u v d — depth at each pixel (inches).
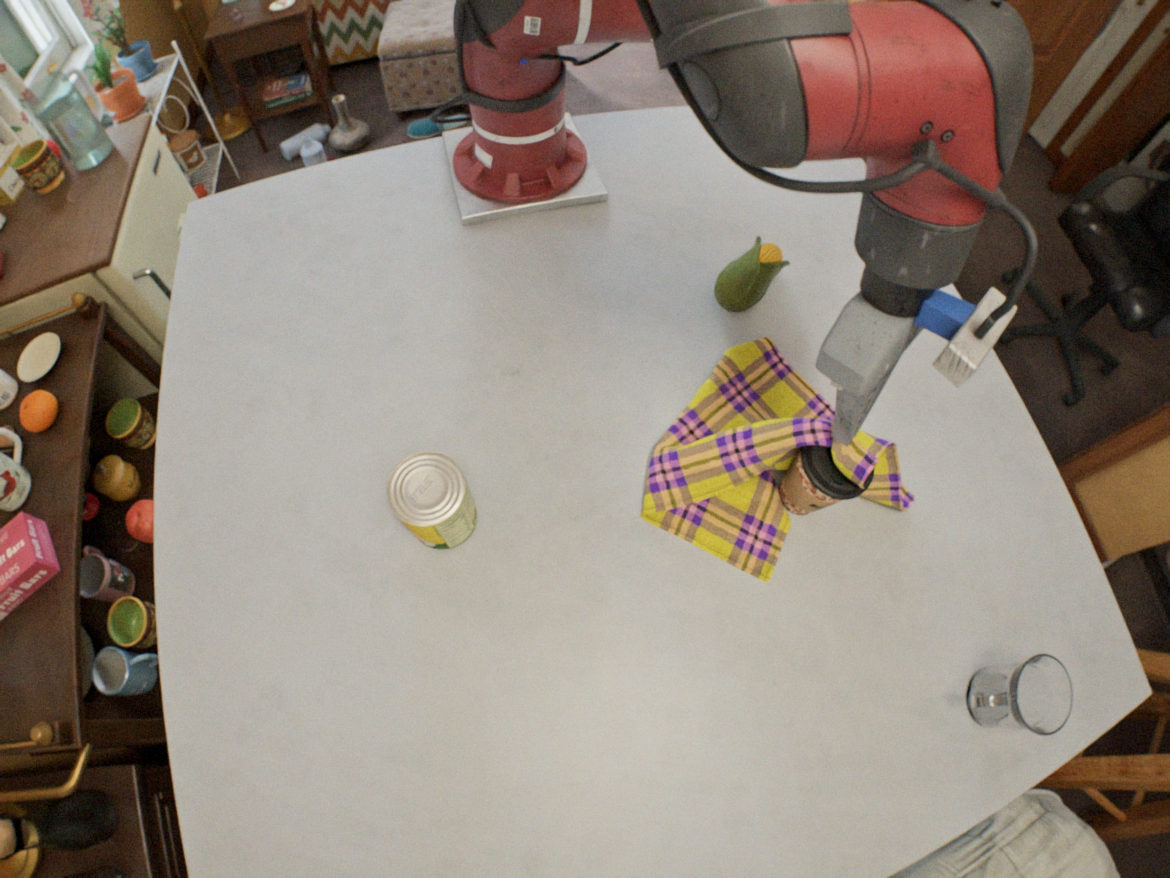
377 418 26.00
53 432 27.84
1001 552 23.84
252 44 66.00
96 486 35.56
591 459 25.49
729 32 8.30
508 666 21.50
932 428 26.78
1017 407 27.62
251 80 94.54
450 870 17.77
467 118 33.27
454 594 22.68
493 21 20.47
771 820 18.84
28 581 22.83
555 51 25.70
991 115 8.91
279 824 18.01
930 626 22.31
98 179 34.74
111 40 49.20
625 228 31.66
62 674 21.92
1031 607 22.57
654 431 26.18
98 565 34.09
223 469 24.54
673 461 23.99
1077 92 84.30
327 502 24.13
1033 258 10.36
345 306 28.75
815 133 9.23
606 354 27.89
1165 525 45.65
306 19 66.76
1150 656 38.54
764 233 32.09
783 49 8.19
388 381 26.87
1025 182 90.71
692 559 23.64
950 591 23.02
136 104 51.32
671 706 20.95
